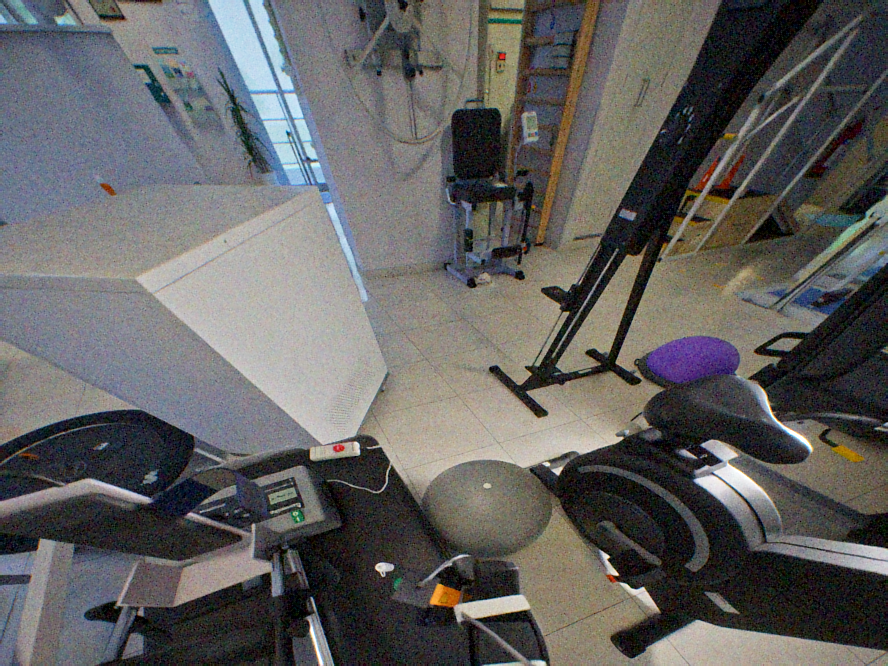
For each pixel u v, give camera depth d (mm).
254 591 393
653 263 1072
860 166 3435
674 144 729
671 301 2253
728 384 459
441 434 1431
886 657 874
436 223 2314
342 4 1353
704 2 1728
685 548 600
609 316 2120
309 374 887
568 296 1148
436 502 742
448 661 469
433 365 1774
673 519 585
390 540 593
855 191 3527
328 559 571
